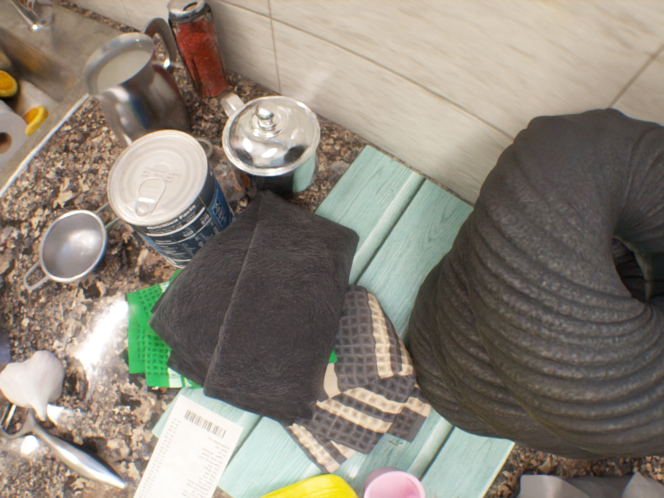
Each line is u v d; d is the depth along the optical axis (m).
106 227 0.380
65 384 0.348
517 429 0.192
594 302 0.140
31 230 0.406
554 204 0.158
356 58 0.341
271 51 0.402
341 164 0.435
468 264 0.185
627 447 0.131
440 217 0.414
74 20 0.537
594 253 0.149
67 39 0.519
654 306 0.155
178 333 0.309
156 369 0.342
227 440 0.336
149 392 0.350
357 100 0.393
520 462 0.330
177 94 0.400
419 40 0.283
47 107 0.684
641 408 0.127
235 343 0.297
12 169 0.432
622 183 0.168
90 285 0.385
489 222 0.176
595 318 0.138
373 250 0.401
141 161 0.309
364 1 0.278
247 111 0.346
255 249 0.327
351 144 0.444
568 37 0.202
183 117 0.425
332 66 0.370
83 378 0.351
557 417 0.144
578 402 0.135
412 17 0.267
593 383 0.133
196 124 0.453
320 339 0.307
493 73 0.267
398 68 0.322
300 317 0.307
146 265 0.394
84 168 0.434
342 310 0.349
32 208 0.416
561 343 0.140
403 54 0.305
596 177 0.163
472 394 0.207
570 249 0.149
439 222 0.412
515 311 0.154
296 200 0.420
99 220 0.382
